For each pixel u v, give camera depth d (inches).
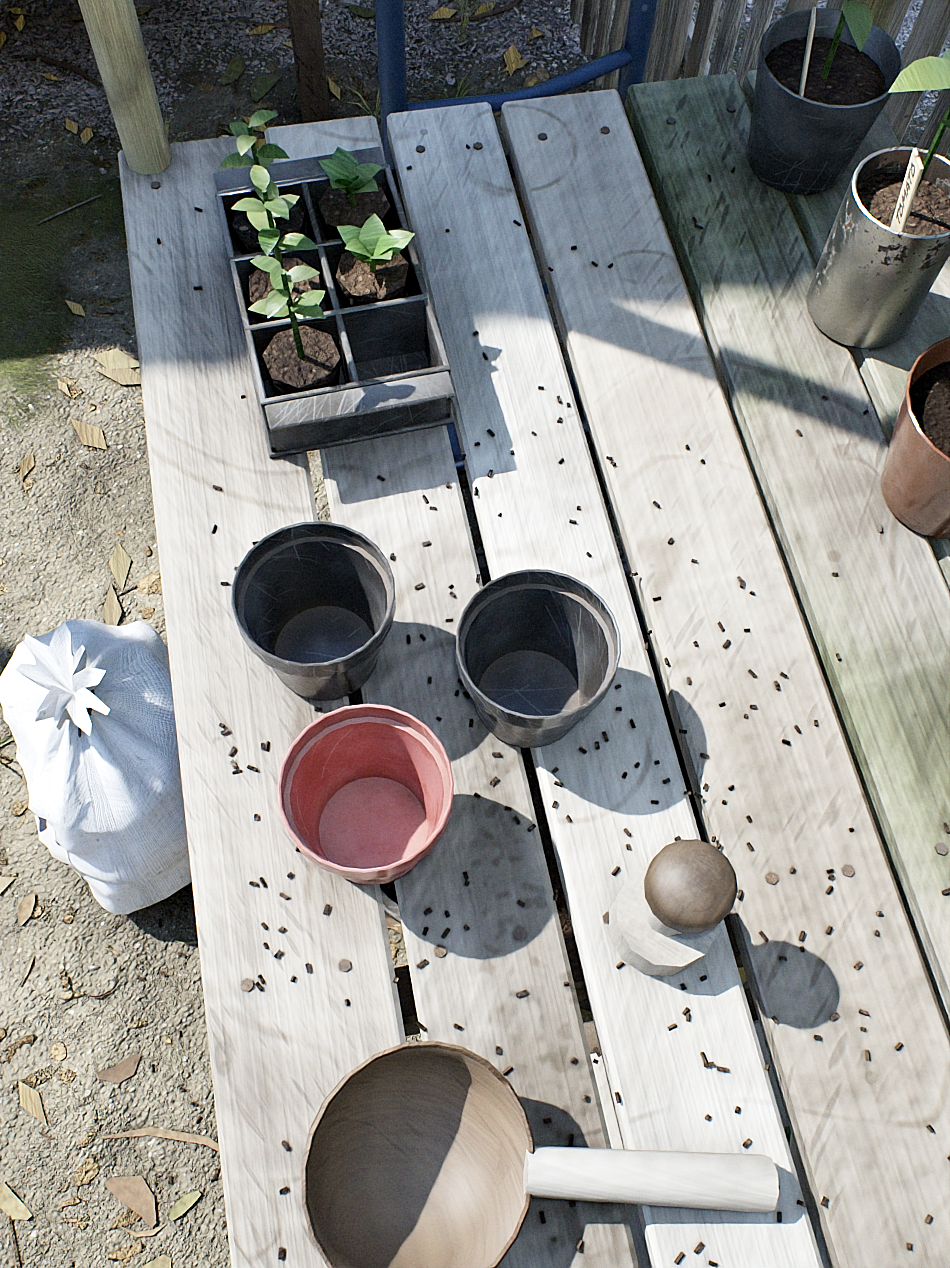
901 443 28.50
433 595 29.37
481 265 33.89
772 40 33.55
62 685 48.51
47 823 50.60
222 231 34.14
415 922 25.97
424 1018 25.12
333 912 26.01
